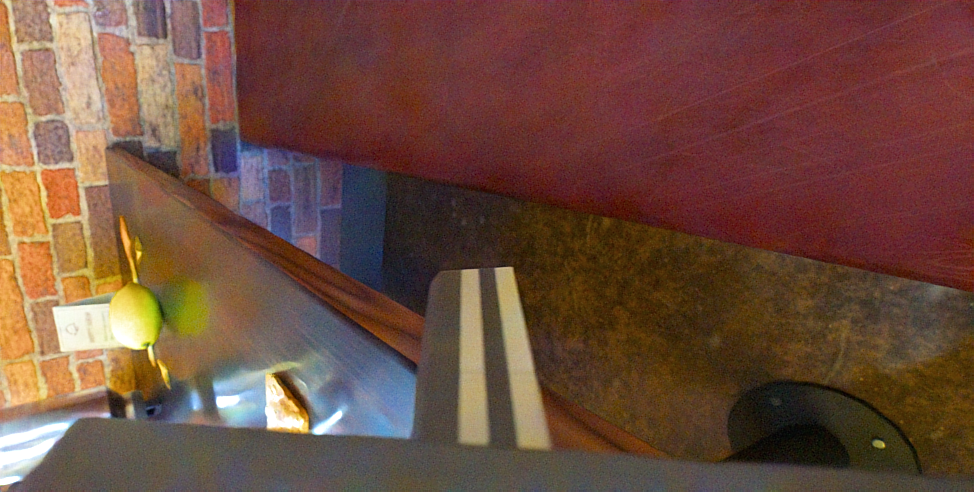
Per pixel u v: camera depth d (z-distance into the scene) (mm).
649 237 797
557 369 991
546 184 453
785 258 651
